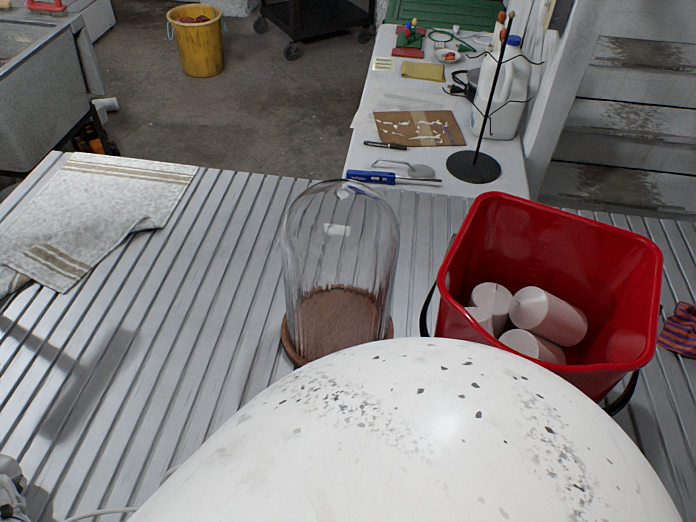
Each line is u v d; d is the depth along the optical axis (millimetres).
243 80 3457
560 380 110
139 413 903
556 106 1530
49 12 1987
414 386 95
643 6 2144
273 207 1299
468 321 681
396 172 1558
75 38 2073
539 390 99
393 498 75
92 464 840
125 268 1139
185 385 944
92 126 2698
